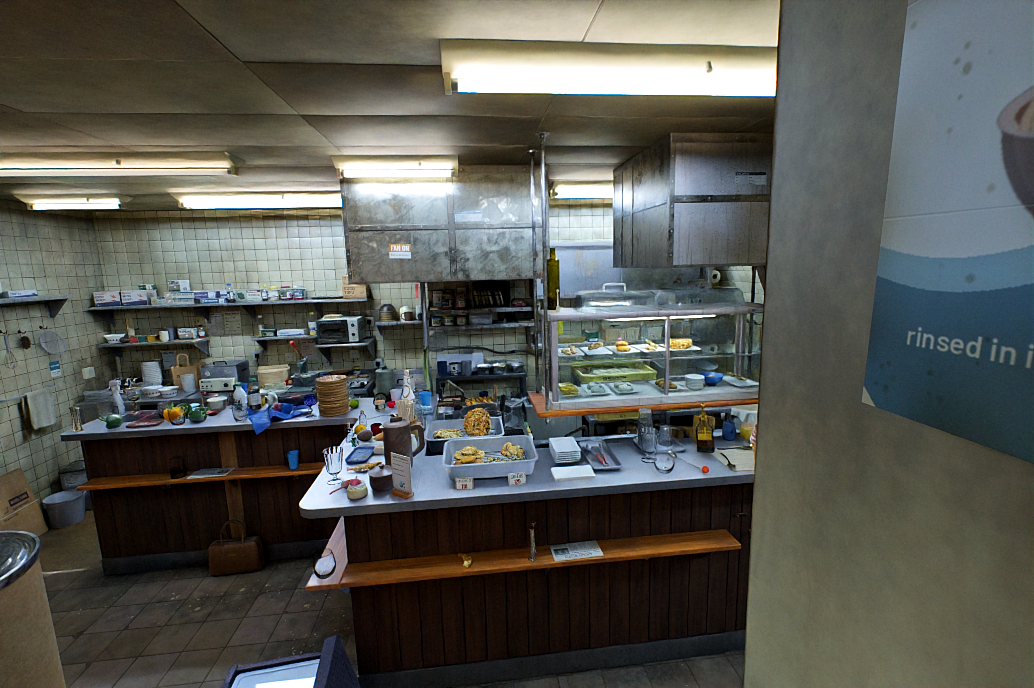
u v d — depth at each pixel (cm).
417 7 103.8
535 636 208.8
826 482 41.1
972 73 27.7
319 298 427.9
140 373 441.8
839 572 40.1
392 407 298.2
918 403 31.8
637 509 205.0
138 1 98.6
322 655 178.6
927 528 32.0
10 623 150.8
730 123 199.0
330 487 191.6
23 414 345.0
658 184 226.1
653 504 205.5
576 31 116.5
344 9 103.9
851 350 37.8
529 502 198.6
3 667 148.6
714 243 220.4
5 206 338.4
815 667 43.5
